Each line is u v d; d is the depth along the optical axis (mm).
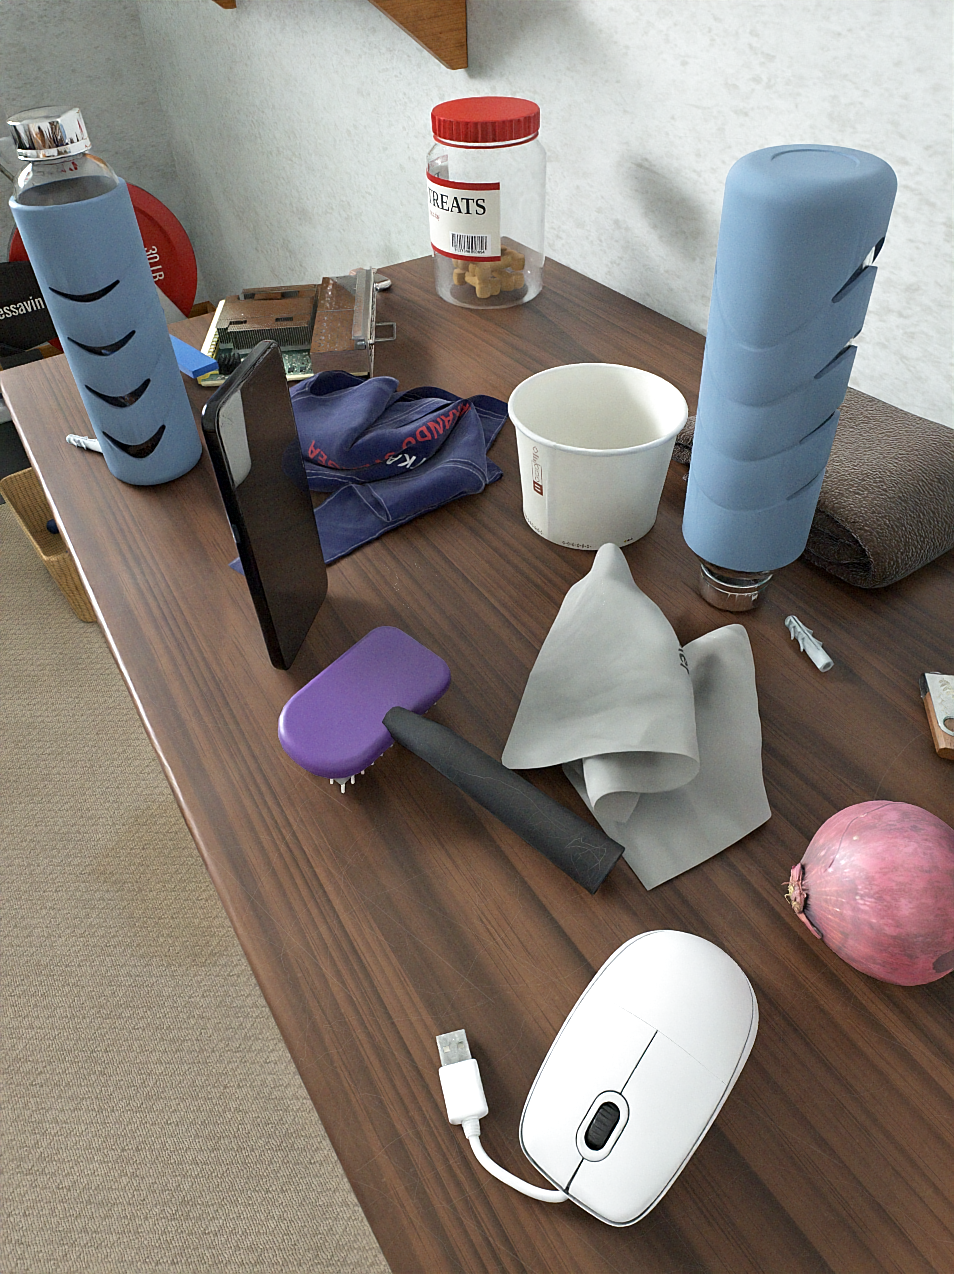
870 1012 334
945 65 521
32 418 708
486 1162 296
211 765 436
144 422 584
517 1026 336
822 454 419
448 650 491
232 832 406
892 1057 321
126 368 556
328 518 584
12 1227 864
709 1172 296
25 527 1491
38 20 1821
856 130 591
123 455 600
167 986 1054
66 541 582
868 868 311
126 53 1950
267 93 1462
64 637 1527
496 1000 344
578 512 531
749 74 646
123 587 542
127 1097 958
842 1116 307
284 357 761
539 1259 279
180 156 2083
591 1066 295
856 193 327
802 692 459
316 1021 340
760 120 655
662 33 699
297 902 378
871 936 308
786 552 457
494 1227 286
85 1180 896
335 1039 334
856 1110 308
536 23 823
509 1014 340
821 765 424
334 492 599
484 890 380
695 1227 284
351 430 597
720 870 383
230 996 1043
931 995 338
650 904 372
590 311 824
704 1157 299
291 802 418
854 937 313
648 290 846
